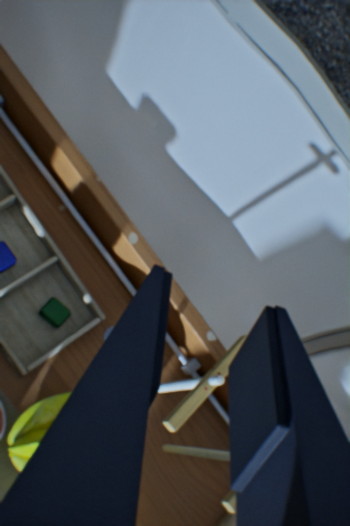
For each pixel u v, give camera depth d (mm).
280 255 533
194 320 505
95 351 517
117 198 717
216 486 526
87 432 80
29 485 71
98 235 541
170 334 545
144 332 101
